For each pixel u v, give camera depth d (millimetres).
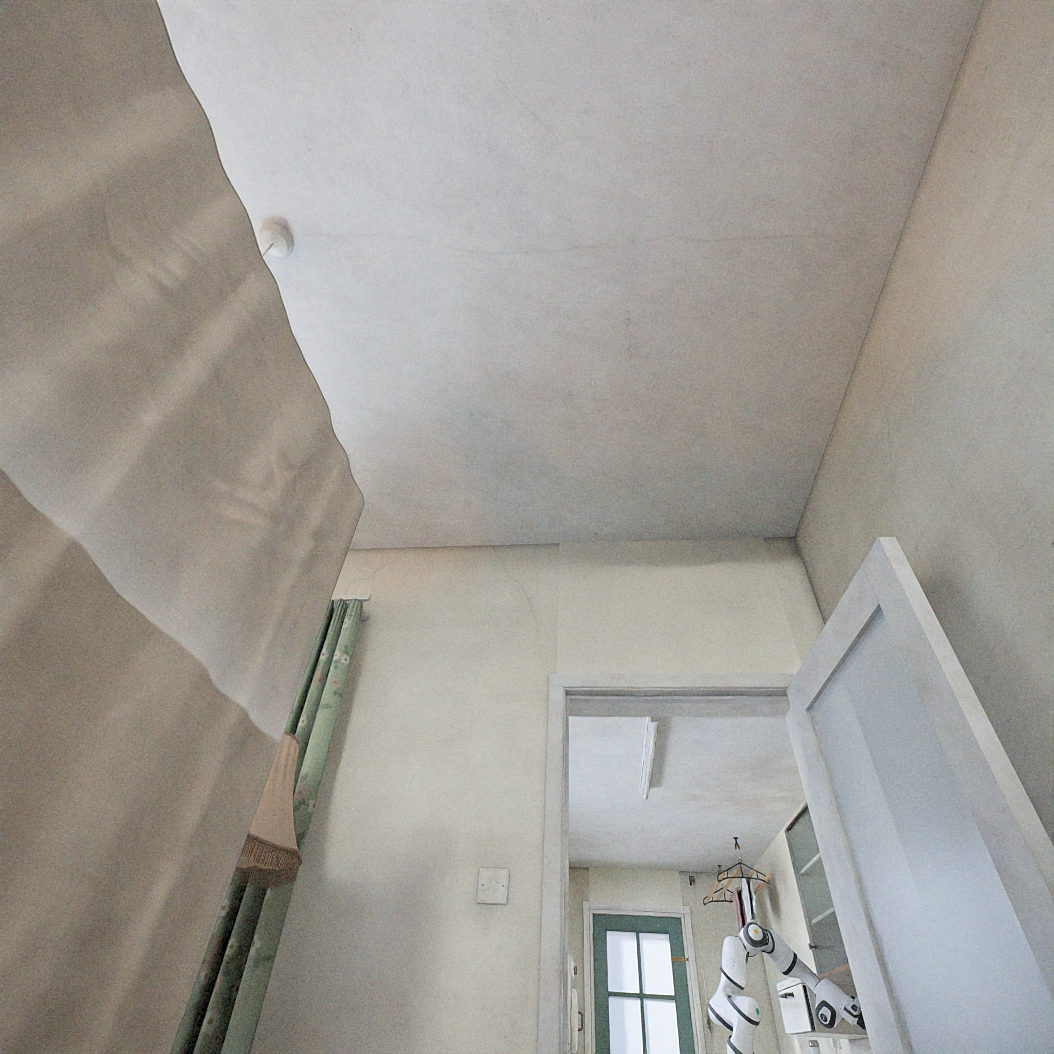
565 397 1950
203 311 540
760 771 3524
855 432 1807
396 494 2344
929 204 1383
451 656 2179
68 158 400
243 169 1489
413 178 1481
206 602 529
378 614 2351
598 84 1316
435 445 2140
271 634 638
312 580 751
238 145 1449
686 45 1257
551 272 1640
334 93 1357
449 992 1492
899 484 1558
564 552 2470
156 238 484
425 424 2069
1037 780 1099
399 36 1273
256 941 1460
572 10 1225
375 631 2295
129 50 459
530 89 1330
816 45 1245
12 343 361
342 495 847
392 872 1698
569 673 2063
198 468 534
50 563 374
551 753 1873
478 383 1929
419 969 1532
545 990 1463
